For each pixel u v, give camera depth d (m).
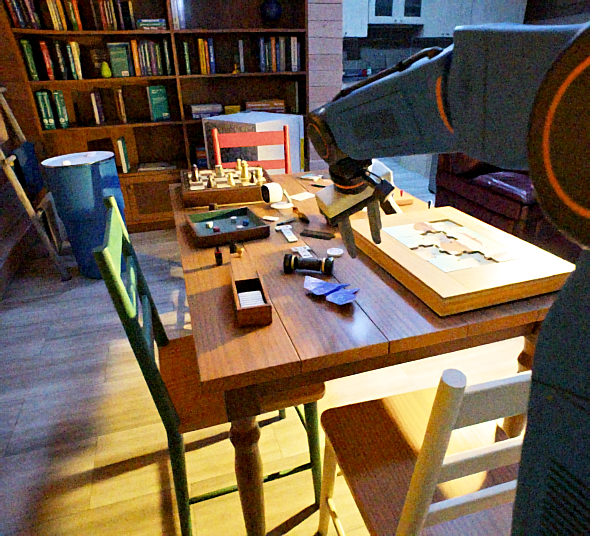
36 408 1.680
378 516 0.801
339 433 0.979
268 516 1.275
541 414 0.291
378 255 1.064
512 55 0.276
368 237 1.116
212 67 3.059
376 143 0.505
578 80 0.211
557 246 2.579
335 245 1.195
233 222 1.344
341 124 0.565
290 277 1.025
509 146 0.291
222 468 1.428
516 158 0.287
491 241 1.078
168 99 3.301
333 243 1.208
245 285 0.965
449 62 0.338
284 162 2.197
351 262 1.095
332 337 0.803
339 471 1.109
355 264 1.084
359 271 1.048
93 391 1.766
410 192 4.247
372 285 0.983
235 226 1.318
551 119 0.230
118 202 2.578
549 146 0.234
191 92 3.330
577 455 0.266
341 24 3.465
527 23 7.034
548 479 0.293
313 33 3.430
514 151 0.288
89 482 1.381
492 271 0.930
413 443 0.951
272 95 3.523
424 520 0.605
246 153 2.676
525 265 0.954
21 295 2.497
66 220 2.477
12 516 1.285
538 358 0.288
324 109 0.624
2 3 2.581
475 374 1.828
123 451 1.493
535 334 0.994
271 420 1.613
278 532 1.230
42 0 2.749
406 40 6.797
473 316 0.861
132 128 3.310
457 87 0.323
